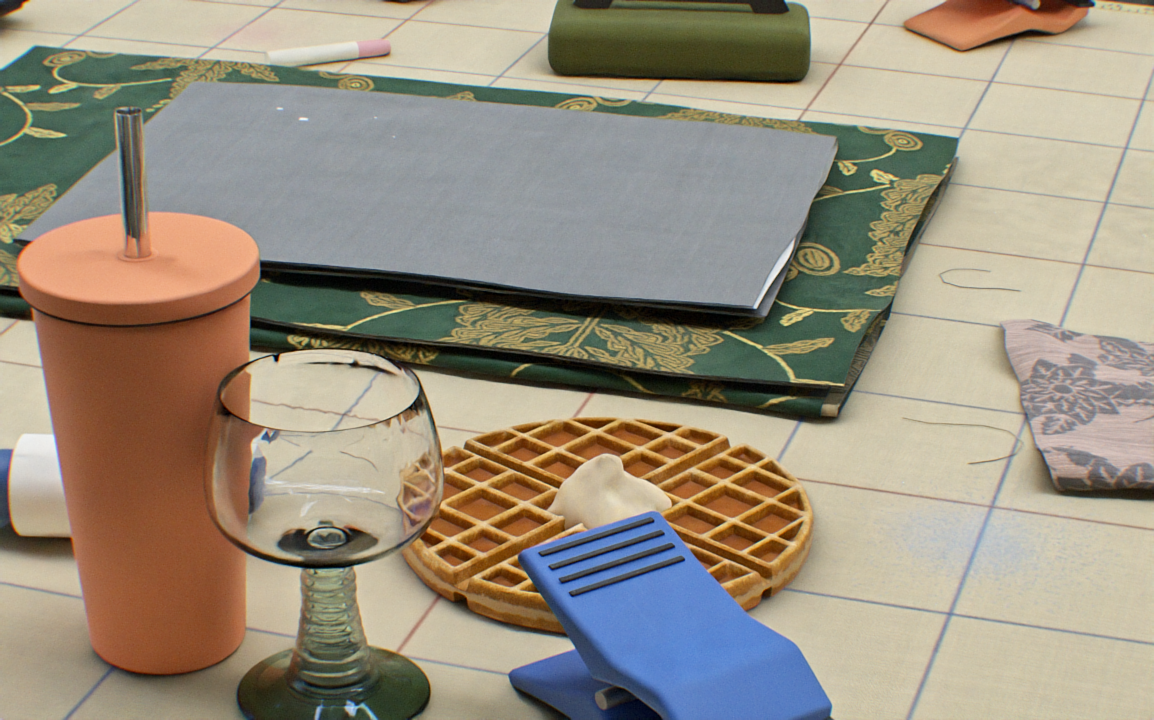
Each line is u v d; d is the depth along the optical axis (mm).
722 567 1070
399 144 1493
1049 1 1823
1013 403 1253
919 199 1456
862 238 1408
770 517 1120
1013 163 1561
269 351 1297
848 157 1521
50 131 1550
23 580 1081
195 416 957
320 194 1418
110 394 943
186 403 951
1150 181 1538
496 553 1080
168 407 949
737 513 1123
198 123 1521
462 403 1245
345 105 1549
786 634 1052
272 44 1755
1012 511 1151
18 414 1227
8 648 1031
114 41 1761
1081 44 1784
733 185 1439
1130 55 1765
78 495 979
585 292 1300
